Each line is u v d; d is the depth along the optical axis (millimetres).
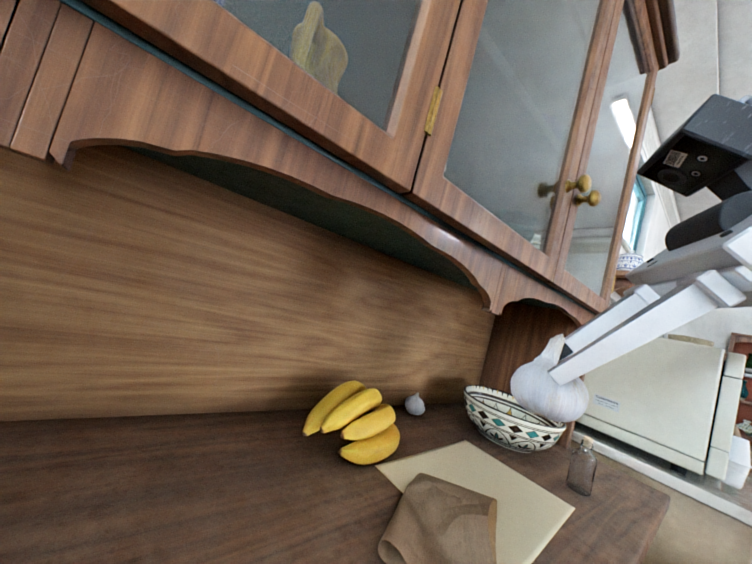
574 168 516
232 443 398
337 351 597
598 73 535
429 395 799
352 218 420
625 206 742
